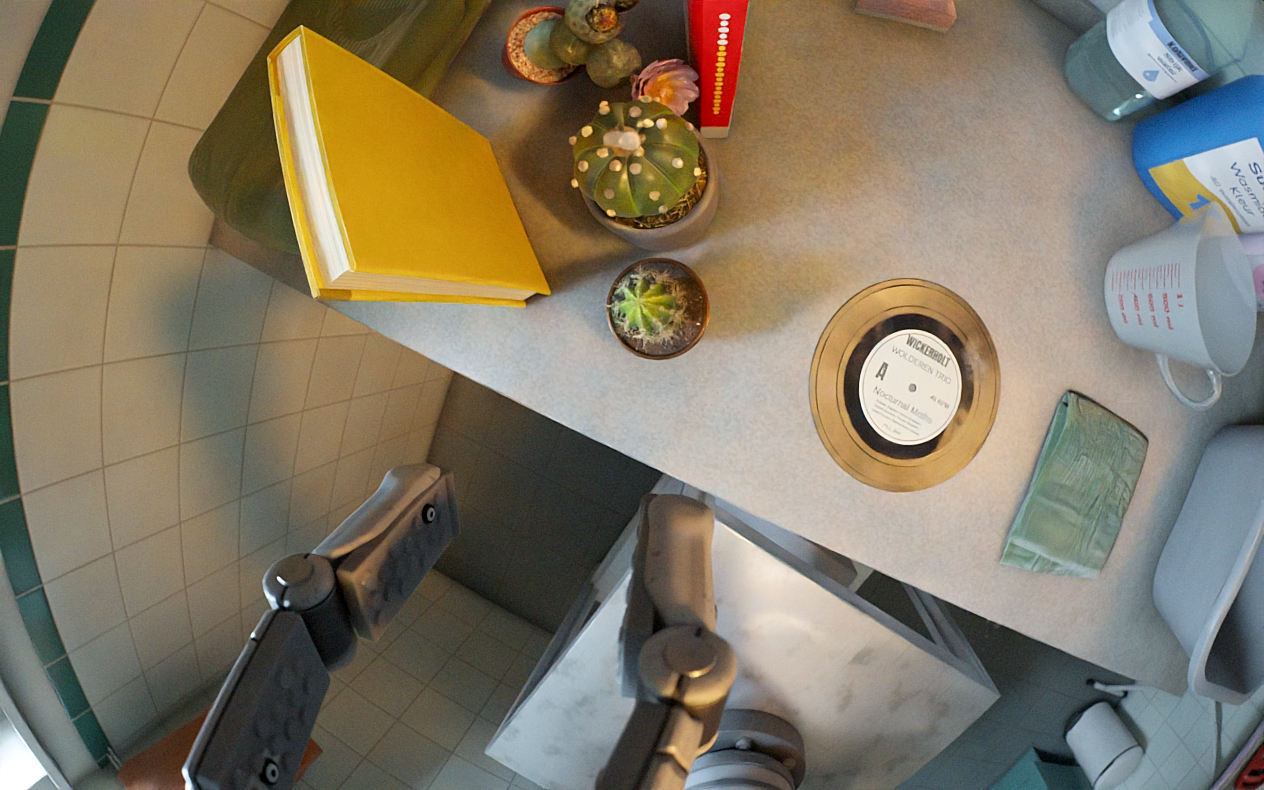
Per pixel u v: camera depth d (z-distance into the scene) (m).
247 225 0.384
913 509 0.381
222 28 0.308
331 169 0.174
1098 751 0.982
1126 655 0.349
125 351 0.403
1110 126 0.267
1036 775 1.121
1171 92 0.161
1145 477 0.322
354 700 0.944
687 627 0.061
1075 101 0.273
